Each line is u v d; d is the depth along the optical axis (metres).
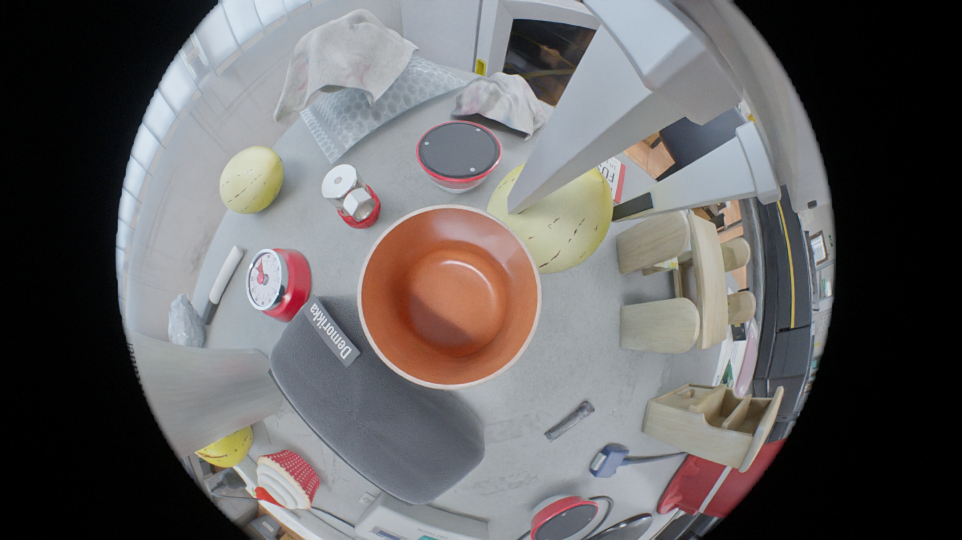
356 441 0.095
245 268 0.149
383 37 0.114
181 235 0.315
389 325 0.113
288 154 0.188
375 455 0.093
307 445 0.112
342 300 0.142
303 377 0.102
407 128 0.206
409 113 0.213
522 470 0.129
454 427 0.109
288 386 0.098
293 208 0.172
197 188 0.349
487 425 0.140
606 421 0.145
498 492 0.120
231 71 0.220
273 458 0.075
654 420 0.129
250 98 0.405
